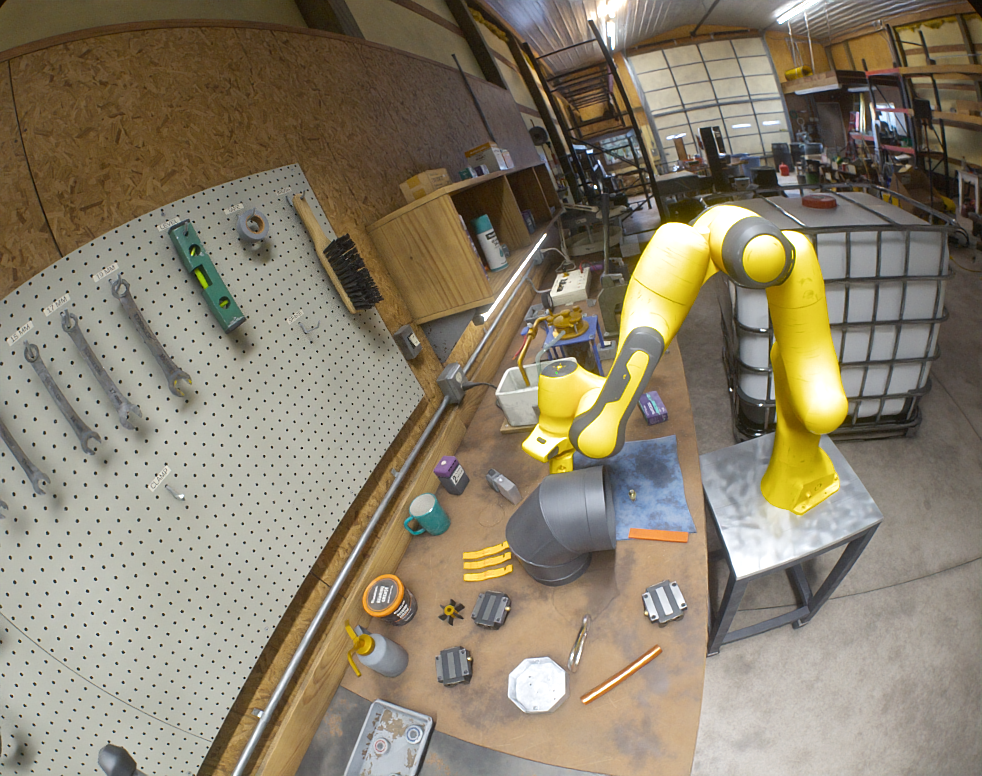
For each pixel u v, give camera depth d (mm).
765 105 6137
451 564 845
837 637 779
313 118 772
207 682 394
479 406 1383
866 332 1029
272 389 649
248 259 607
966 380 980
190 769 279
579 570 678
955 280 1456
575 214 2518
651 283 491
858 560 935
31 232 222
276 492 627
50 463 263
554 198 2058
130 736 225
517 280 1973
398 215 908
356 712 576
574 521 567
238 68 527
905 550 801
